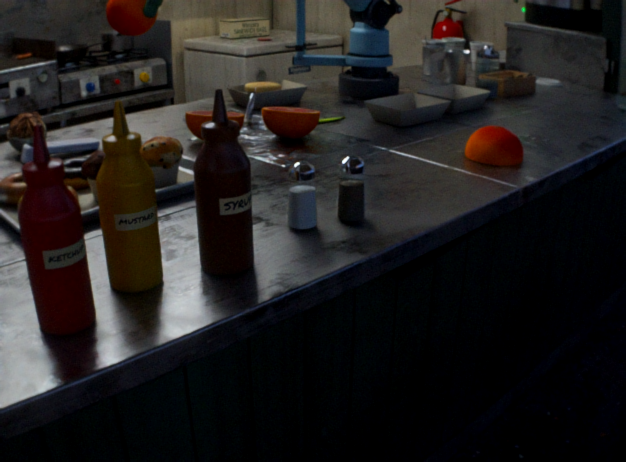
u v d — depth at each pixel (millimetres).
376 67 1618
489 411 1781
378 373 1310
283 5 3838
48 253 566
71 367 555
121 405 882
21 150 1182
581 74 1911
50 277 576
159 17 3411
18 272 729
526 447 1713
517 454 1689
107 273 695
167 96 2908
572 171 1132
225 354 995
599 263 2132
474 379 1651
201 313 649
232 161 679
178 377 942
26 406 507
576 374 2026
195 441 1005
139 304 665
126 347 589
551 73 1995
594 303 2226
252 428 1091
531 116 1469
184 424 977
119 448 899
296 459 1206
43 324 600
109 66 2770
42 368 551
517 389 1887
